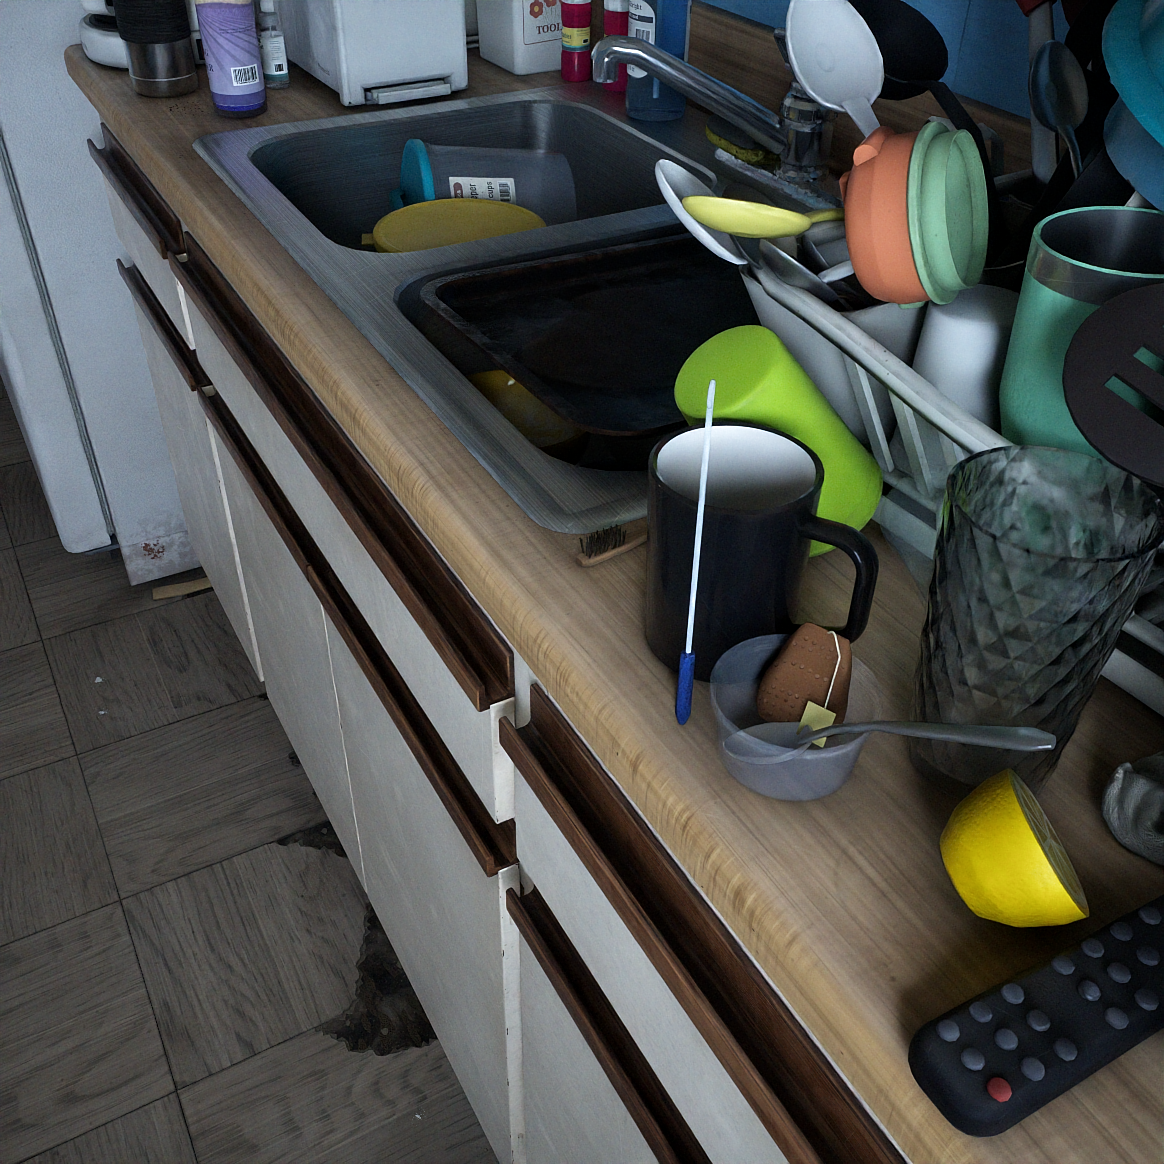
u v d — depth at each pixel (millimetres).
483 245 1040
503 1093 1067
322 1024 1452
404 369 854
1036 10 809
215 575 1826
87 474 1955
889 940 478
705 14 1343
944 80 1094
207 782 1761
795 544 549
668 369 857
